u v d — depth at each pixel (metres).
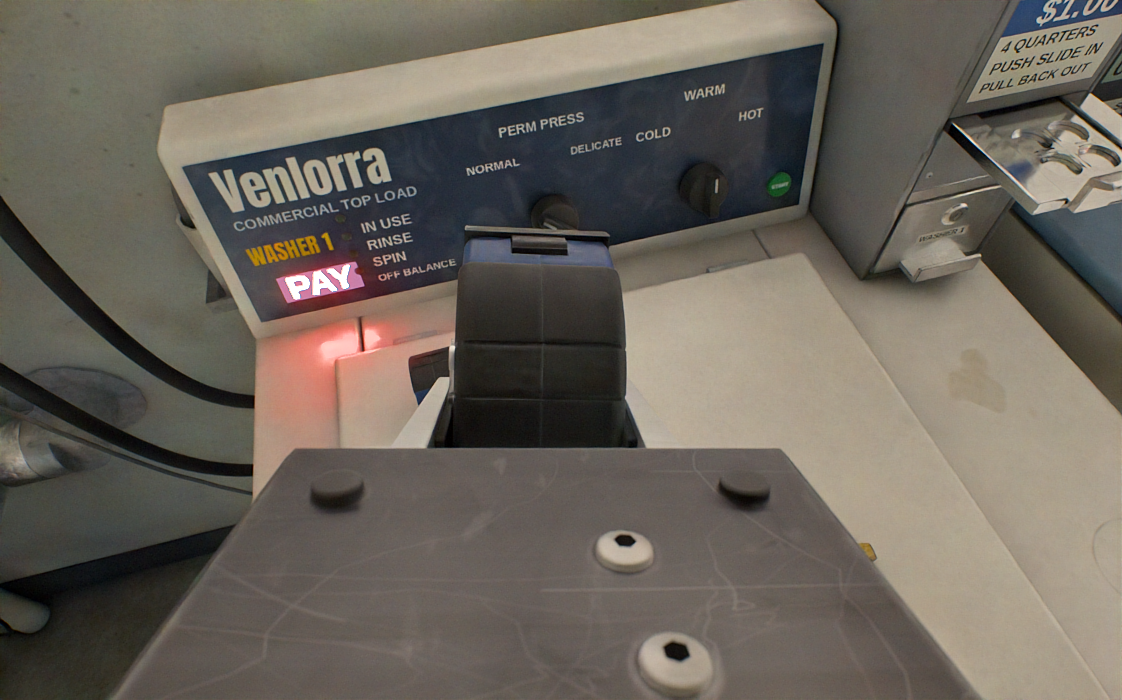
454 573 0.062
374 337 0.588
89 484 1.118
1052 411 0.509
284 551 0.065
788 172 0.611
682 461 0.085
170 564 1.417
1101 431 0.497
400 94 0.504
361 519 0.071
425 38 0.656
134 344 0.671
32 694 1.277
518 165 0.545
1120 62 0.607
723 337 0.544
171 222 0.751
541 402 0.124
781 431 0.490
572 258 0.137
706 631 0.056
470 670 0.051
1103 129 0.444
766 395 0.509
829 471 0.469
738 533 0.070
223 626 0.055
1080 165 0.427
